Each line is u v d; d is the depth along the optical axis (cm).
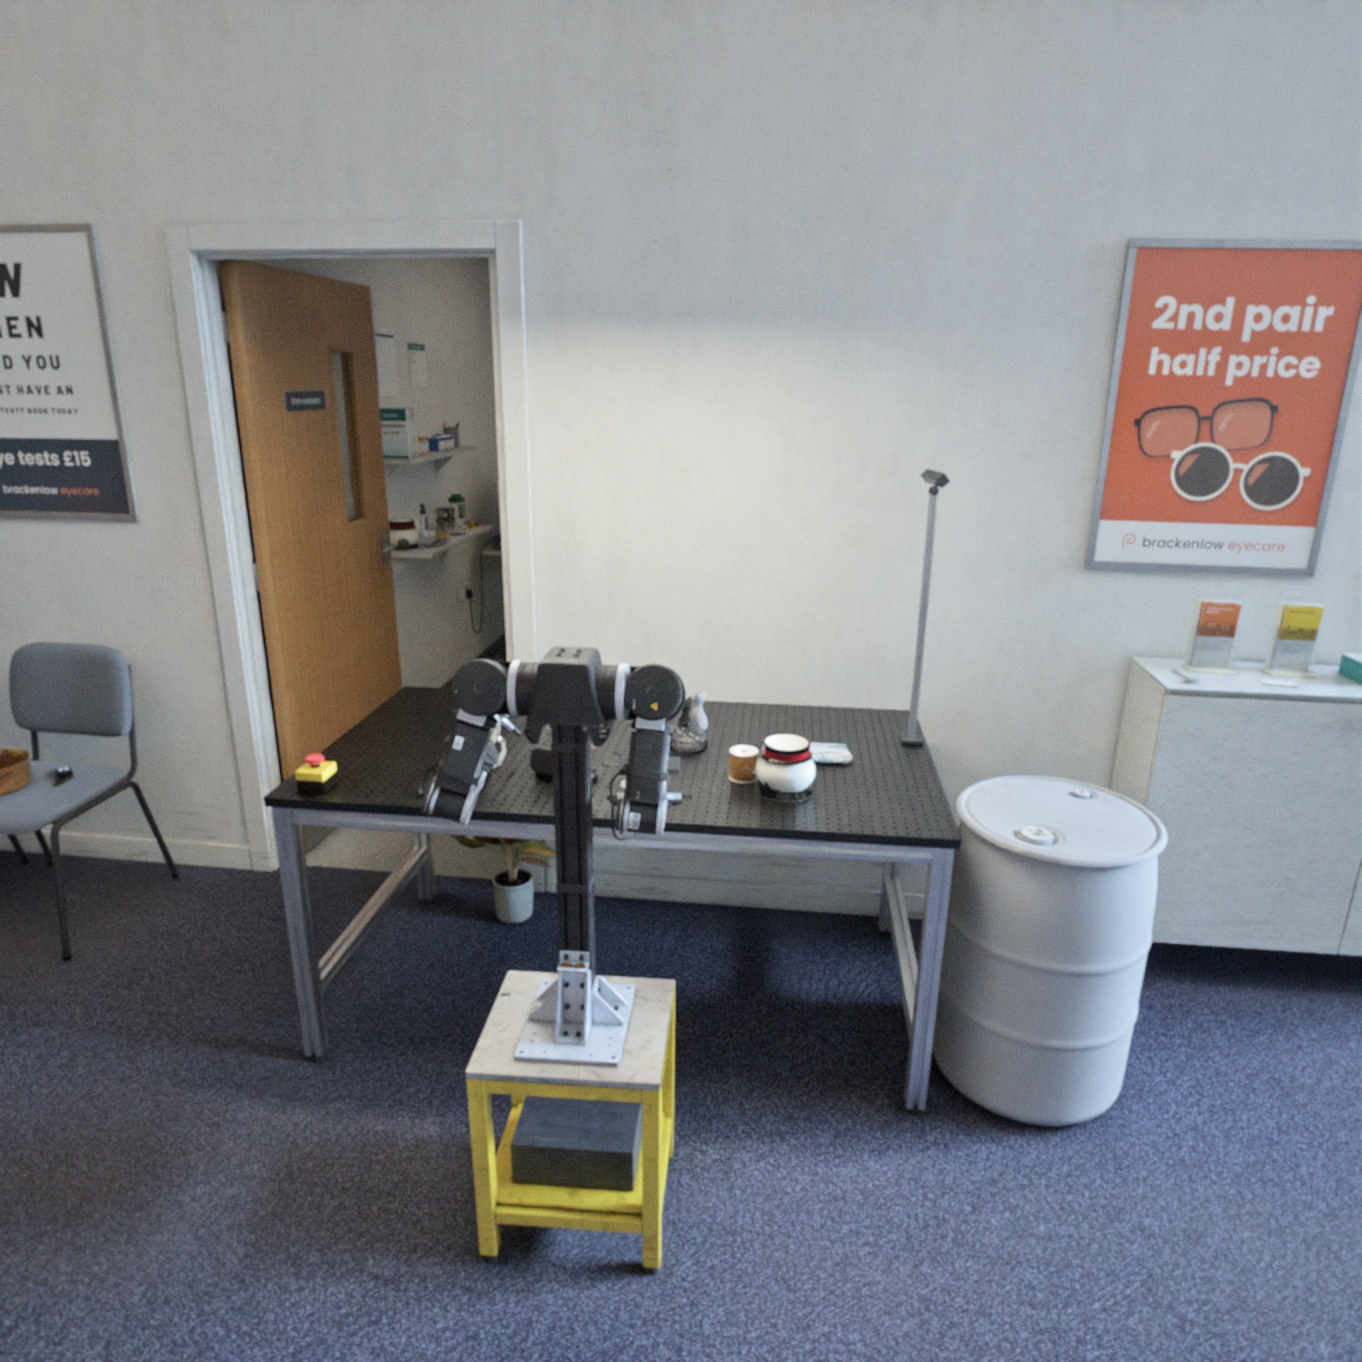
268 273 304.5
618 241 262.3
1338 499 260.9
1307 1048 253.3
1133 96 238.0
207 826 335.8
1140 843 210.0
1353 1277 187.1
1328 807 255.6
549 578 293.8
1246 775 255.6
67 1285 181.6
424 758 243.6
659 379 272.2
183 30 258.4
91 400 292.4
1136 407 259.0
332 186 266.4
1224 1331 176.2
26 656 310.0
